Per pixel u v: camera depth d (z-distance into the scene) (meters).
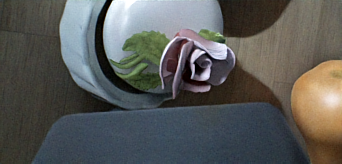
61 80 0.322
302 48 0.457
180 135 0.070
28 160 0.316
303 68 0.462
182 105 0.383
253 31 0.418
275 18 0.432
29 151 0.315
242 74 0.417
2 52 0.298
